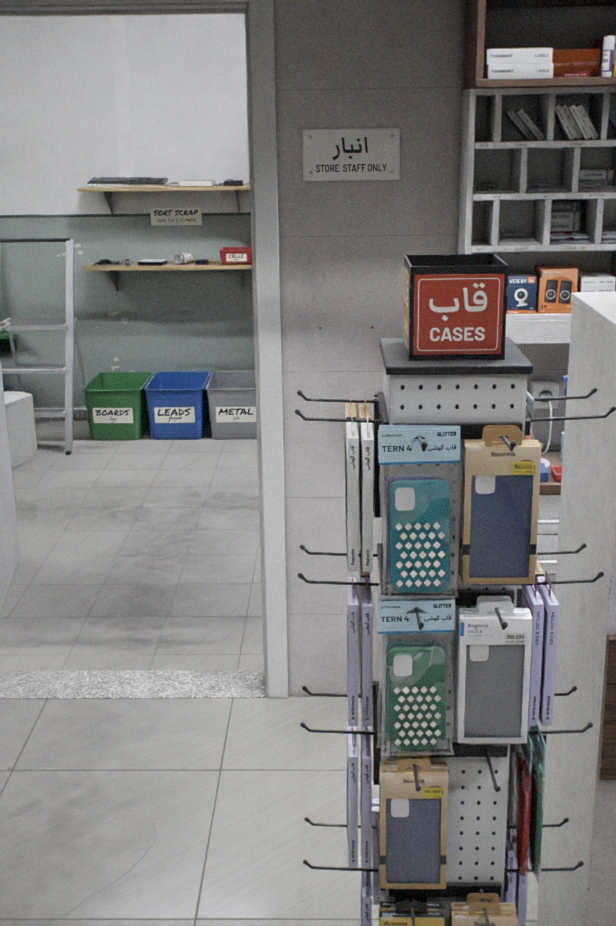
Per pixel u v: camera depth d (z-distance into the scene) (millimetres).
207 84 6149
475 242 2972
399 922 1526
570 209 2946
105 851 2762
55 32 6085
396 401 1354
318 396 3182
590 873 1789
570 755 1919
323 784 3023
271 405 3179
